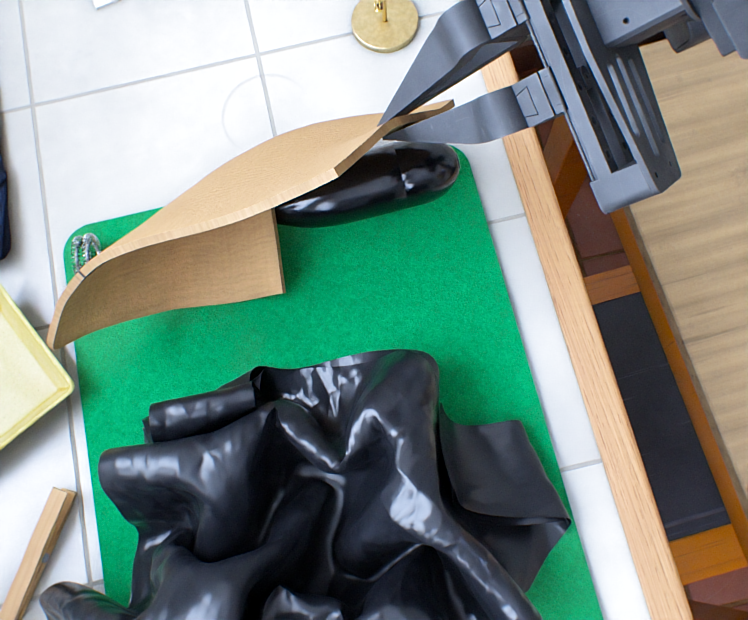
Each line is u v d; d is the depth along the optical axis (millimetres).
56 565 436
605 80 304
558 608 416
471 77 511
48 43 531
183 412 381
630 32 309
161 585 357
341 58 519
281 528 392
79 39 531
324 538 426
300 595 370
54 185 501
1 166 500
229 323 467
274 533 398
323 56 519
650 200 594
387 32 517
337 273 473
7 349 466
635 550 424
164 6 535
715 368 556
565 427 446
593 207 1445
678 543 1136
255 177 384
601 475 438
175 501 402
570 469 439
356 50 520
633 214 592
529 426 443
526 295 468
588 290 1246
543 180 486
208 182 411
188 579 350
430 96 377
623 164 344
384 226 480
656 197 594
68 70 524
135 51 526
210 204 368
